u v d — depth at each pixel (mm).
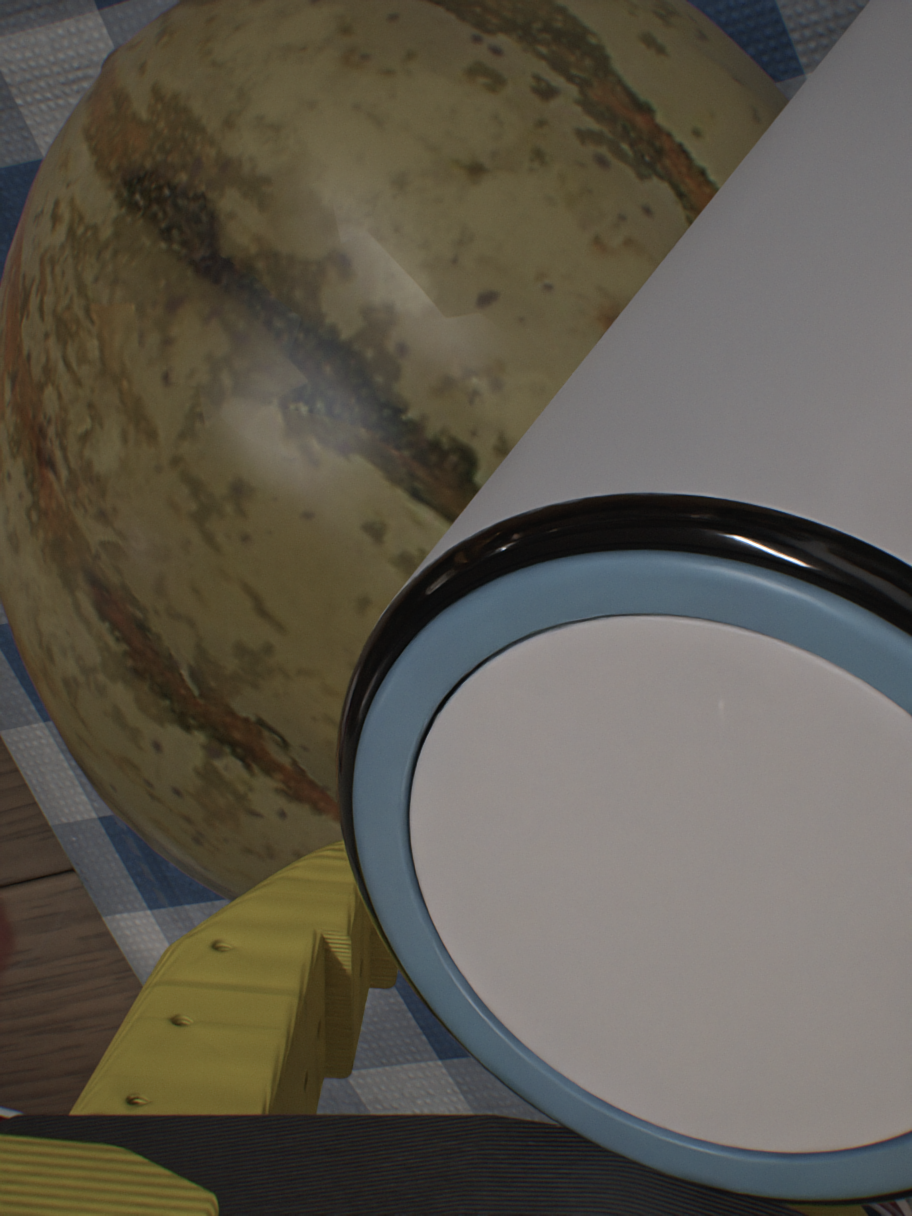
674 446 171
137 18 351
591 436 177
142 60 284
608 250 263
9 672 410
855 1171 182
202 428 264
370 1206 187
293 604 265
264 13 275
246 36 273
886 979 175
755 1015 180
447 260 260
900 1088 178
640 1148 188
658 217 266
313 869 247
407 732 178
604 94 270
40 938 439
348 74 267
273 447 263
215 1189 192
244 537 265
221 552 266
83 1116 201
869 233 191
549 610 170
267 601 266
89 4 352
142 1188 192
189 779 282
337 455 262
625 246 263
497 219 262
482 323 259
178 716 279
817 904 174
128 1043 225
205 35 277
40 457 283
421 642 175
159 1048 224
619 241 263
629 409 178
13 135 366
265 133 266
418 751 180
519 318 260
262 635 268
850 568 163
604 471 171
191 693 277
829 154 205
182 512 267
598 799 176
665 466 170
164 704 280
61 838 422
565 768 176
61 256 280
